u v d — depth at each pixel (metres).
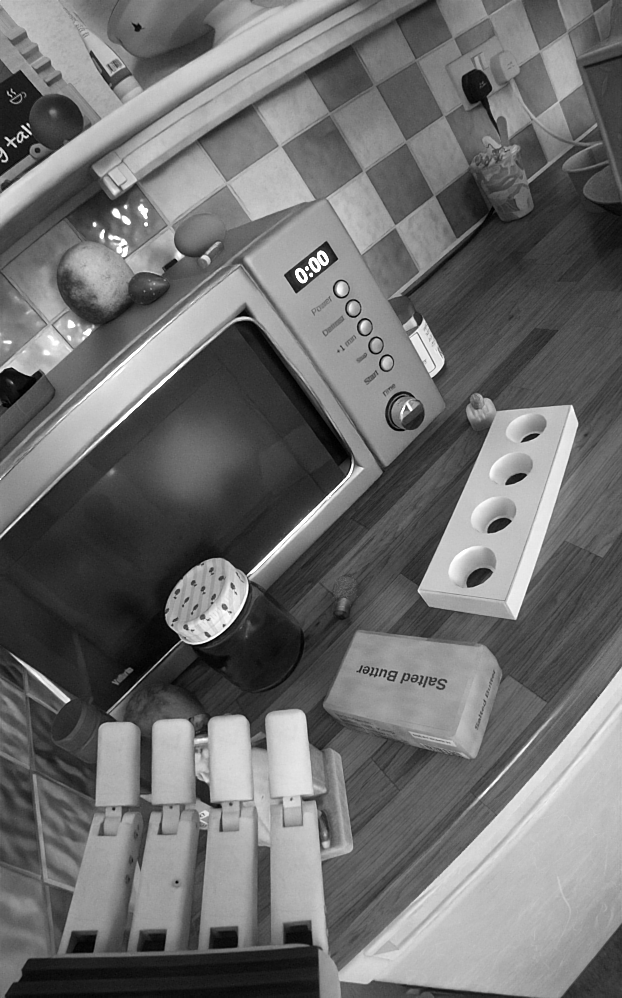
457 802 0.290
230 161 0.686
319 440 0.510
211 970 0.105
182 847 0.150
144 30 0.462
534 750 0.298
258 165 0.705
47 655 0.422
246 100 0.531
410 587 0.430
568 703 0.300
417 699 0.311
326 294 0.447
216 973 0.104
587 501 0.387
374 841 0.299
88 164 0.471
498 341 0.606
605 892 0.618
